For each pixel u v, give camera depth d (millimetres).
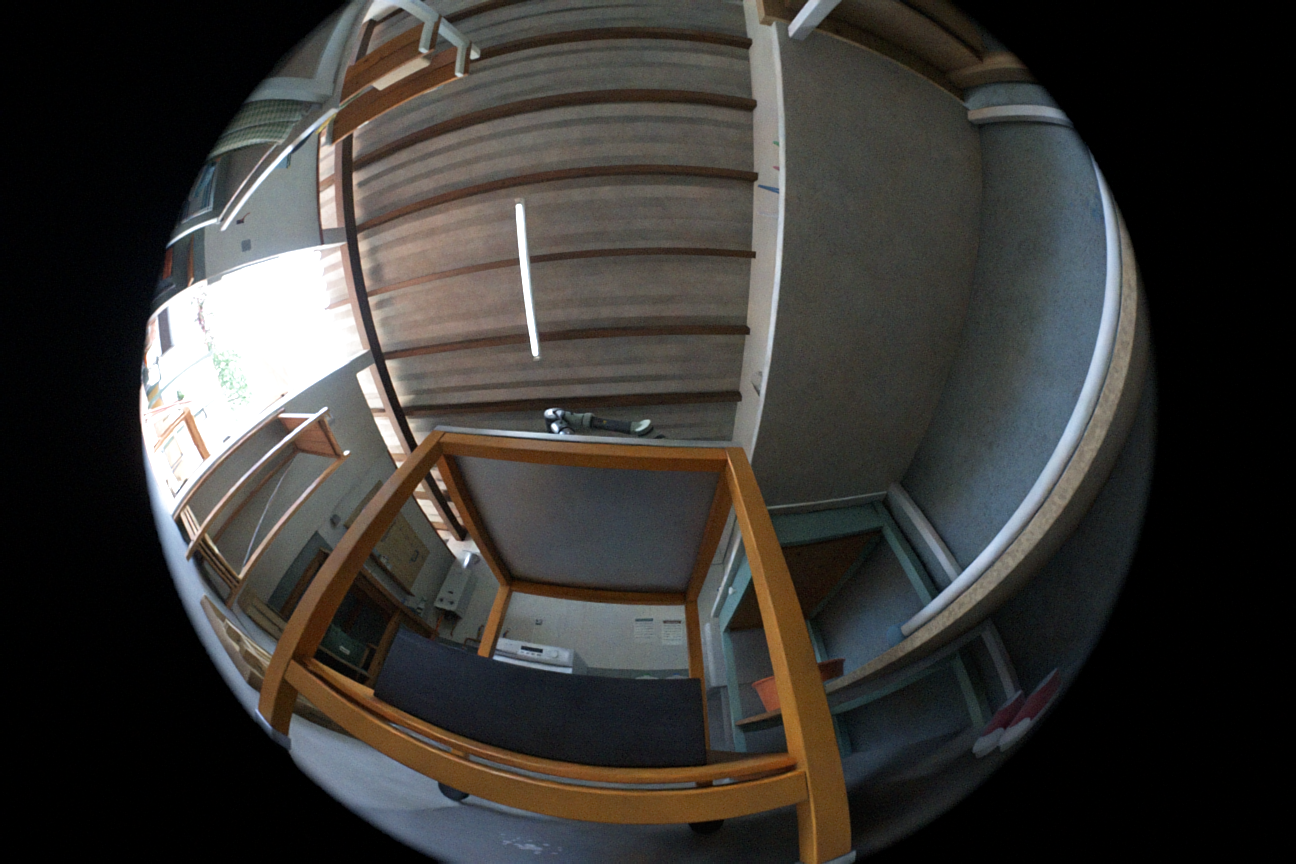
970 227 399
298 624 127
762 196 1839
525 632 2521
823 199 429
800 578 931
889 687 355
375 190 1644
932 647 231
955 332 537
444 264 2127
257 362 1754
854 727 619
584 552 639
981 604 134
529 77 1376
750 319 2448
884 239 453
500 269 2200
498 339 2363
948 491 582
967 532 488
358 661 1064
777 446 703
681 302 2484
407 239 1935
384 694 152
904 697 478
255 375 1789
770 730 776
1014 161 207
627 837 175
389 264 2010
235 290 3649
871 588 846
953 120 269
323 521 1451
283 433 1153
